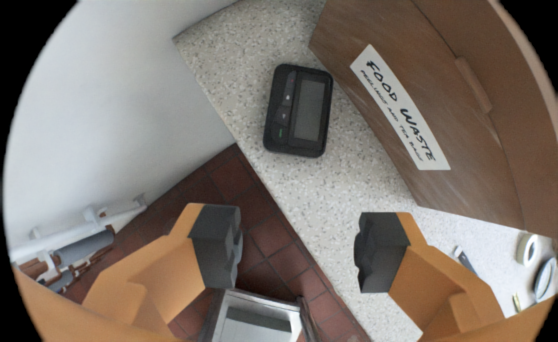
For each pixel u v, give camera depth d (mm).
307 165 240
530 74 57
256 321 956
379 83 177
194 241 58
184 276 58
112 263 1085
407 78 144
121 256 1088
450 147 149
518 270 291
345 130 241
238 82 228
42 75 112
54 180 265
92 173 365
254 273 1161
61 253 348
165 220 1101
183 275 58
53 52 105
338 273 252
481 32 68
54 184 273
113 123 290
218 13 218
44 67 108
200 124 579
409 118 173
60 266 347
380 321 263
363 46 158
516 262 288
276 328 946
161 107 361
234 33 223
